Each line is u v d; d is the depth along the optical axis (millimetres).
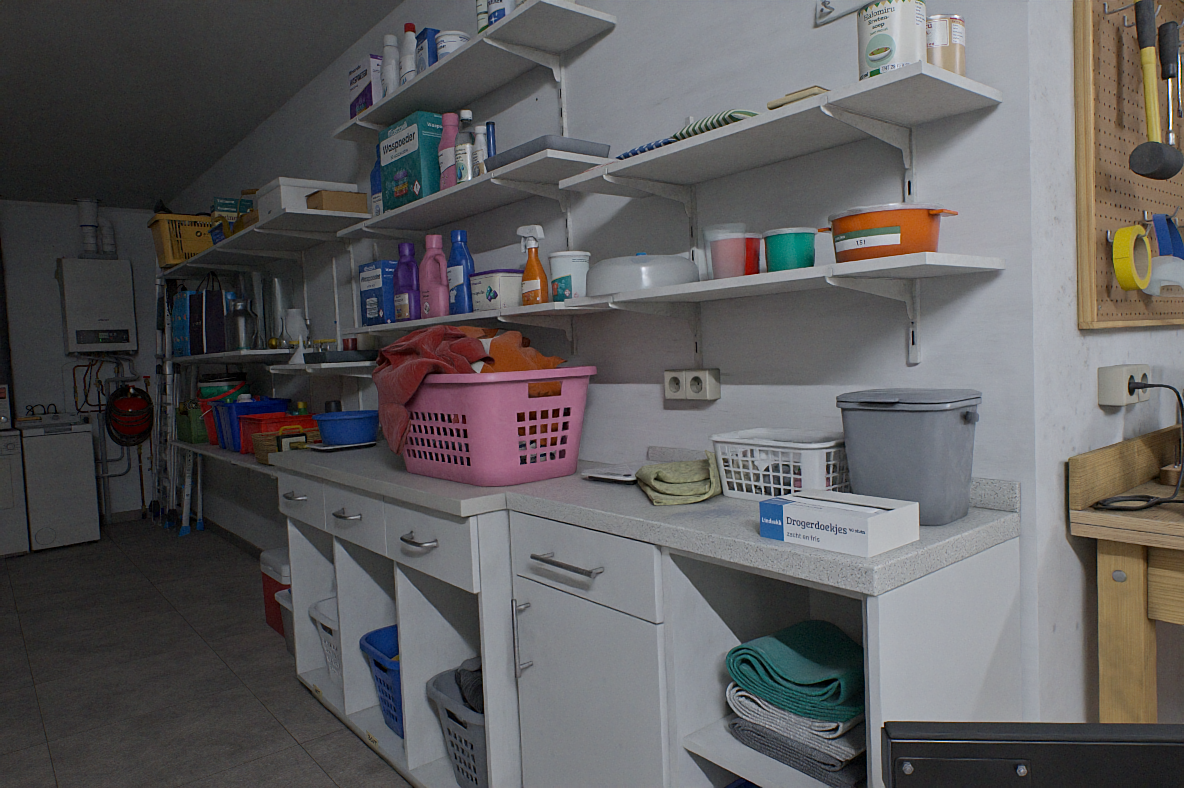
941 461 1207
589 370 1929
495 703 1755
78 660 3298
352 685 2468
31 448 5291
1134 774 777
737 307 1746
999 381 1315
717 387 1794
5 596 4312
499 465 1823
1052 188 1310
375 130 2793
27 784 2316
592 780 1545
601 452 2157
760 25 1645
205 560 4913
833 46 1515
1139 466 1510
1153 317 1574
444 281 2496
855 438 1293
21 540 5228
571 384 1914
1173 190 1647
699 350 1831
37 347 5949
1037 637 1295
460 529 1745
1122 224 1457
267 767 2350
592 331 2151
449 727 1989
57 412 5997
